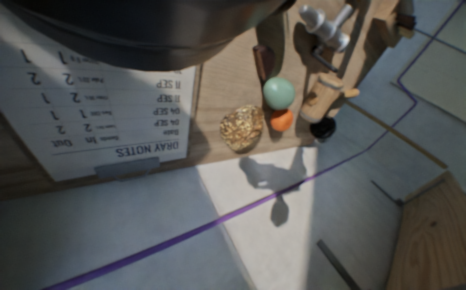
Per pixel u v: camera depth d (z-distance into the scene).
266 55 0.225
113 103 0.182
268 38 0.232
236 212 0.303
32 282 0.149
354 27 0.309
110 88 0.169
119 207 0.247
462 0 0.534
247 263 0.254
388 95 0.859
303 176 0.506
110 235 0.215
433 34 0.649
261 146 0.474
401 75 0.770
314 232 0.351
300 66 0.312
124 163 0.247
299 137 0.584
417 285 0.225
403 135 0.778
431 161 0.744
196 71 0.209
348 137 1.073
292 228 0.339
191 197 0.309
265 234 0.306
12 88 0.122
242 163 0.445
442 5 0.608
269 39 0.234
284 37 0.244
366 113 0.902
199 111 0.264
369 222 0.450
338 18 0.241
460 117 0.624
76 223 0.208
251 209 0.339
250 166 0.448
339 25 0.246
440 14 0.622
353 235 0.386
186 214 0.280
